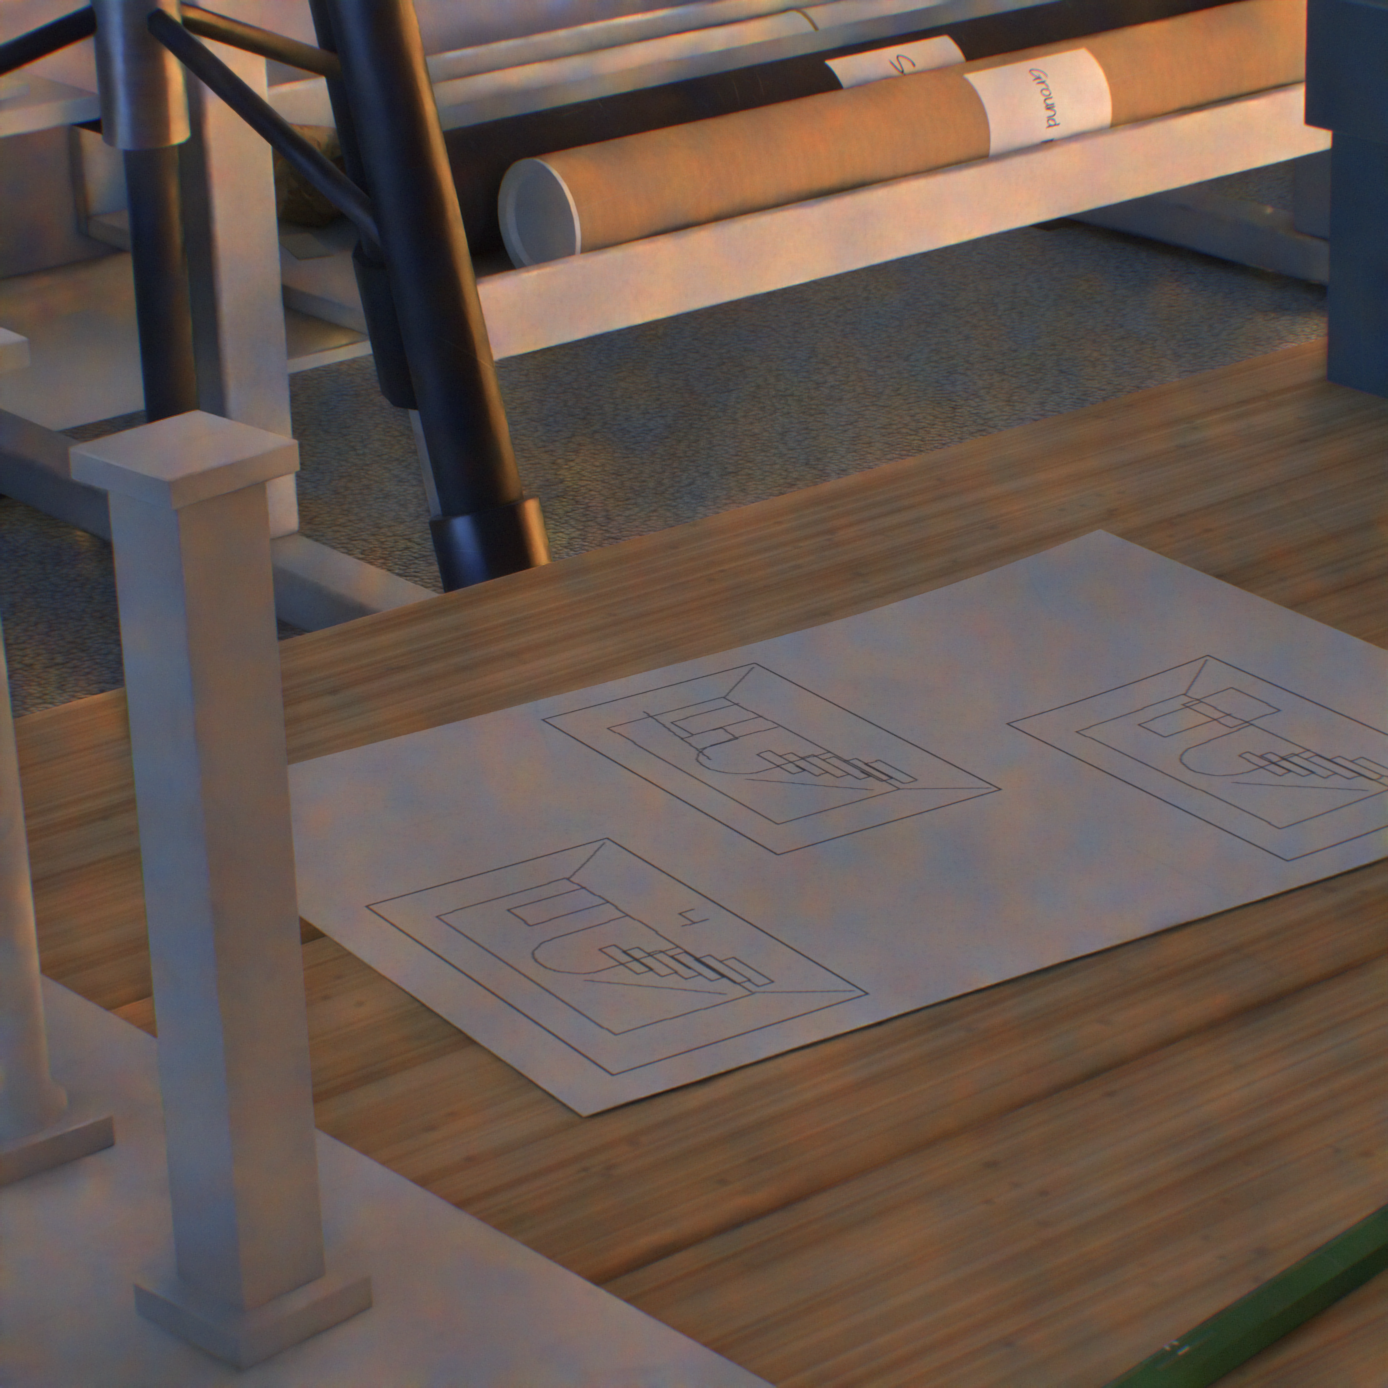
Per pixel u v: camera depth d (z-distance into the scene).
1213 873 0.675
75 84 2.440
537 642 0.788
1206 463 0.877
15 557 2.261
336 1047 0.627
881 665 0.769
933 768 0.722
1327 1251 0.545
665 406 2.483
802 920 0.663
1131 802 0.704
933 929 0.658
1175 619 0.778
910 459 0.886
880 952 0.651
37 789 0.727
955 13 2.492
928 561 0.824
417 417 1.377
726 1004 0.635
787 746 0.733
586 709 0.753
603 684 0.765
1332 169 0.911
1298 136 2.341
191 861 0.518
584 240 2.065
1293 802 0.701
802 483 2.338
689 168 2.104
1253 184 2.933
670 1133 0.597
